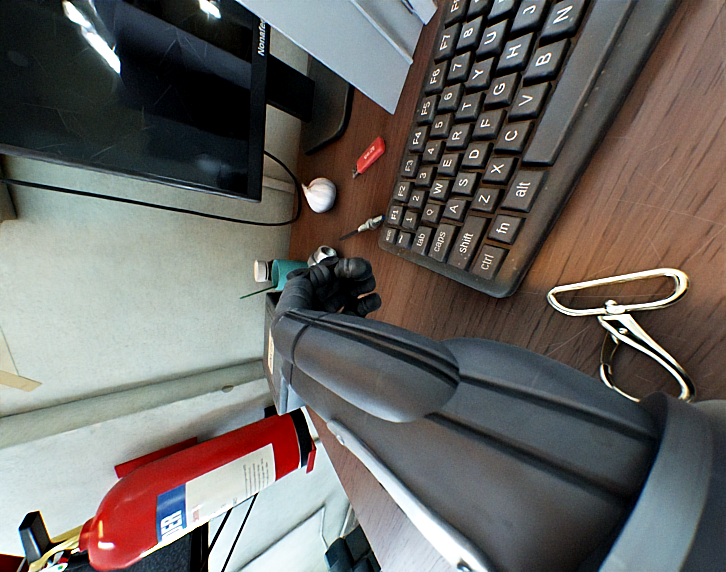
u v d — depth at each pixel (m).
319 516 1.255
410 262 0.192
